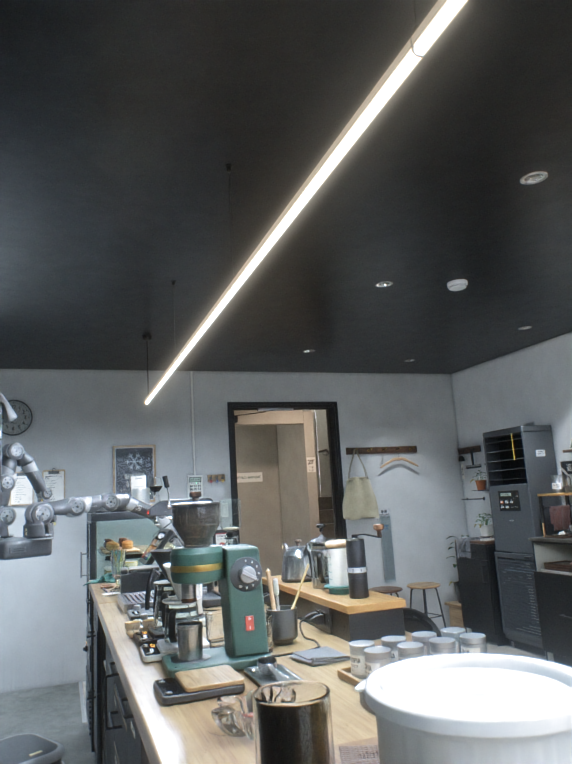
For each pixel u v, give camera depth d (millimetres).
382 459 5912
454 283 3488
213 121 1914
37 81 1691
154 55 1619
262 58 1653
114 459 5105
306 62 1678
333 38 1596
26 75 1666
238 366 5403
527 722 379
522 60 1720
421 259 3155
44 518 2793
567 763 387
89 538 3696
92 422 5125
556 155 2230
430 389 6230
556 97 1894
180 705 1160
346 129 1236
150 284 3286
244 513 7963
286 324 4189
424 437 6104
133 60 1633
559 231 2905
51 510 2824
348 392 5931
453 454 6173
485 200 2547
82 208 2416
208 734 1006
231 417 5513
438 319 4284
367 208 2557
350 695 1160
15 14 1460
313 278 3338
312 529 7168
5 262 2890
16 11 1452
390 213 2615
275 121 1932
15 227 2543
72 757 3291
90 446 5084
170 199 2386
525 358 5320
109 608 2341
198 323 4046
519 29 1603
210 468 5367
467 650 1257
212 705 1149
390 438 5982
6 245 2708
